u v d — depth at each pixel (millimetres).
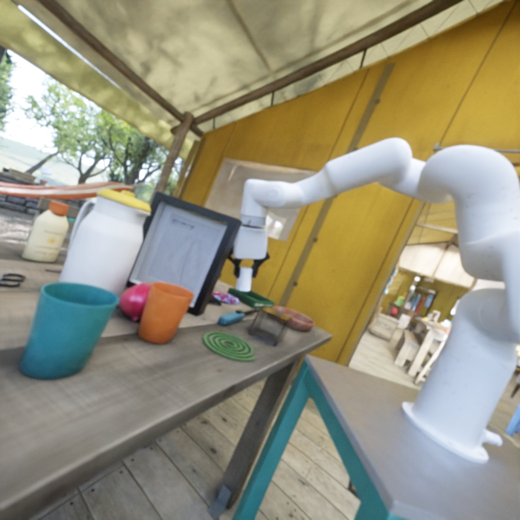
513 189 426
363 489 324
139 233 492
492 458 457
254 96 2512
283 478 1104
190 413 319
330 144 2125
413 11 1872
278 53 2154
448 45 1809
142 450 1002
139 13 1903
